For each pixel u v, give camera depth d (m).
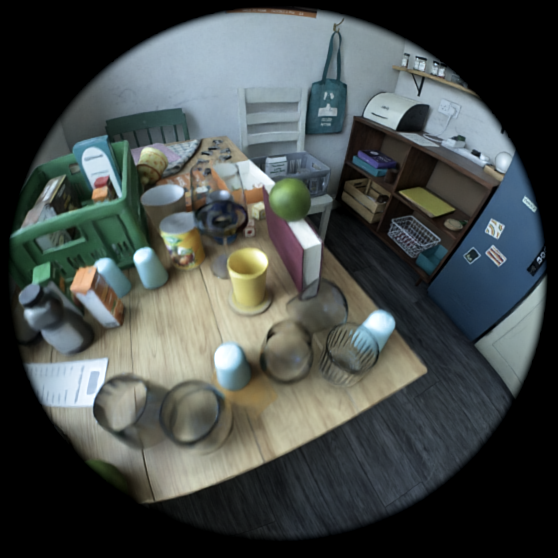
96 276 0.352
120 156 0.657
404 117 1.261
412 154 1.265
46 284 0.340
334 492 0.778
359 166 1.680
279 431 0.319
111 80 0.894
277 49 1.091
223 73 1.088
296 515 0.721
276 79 1.204
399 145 1.620
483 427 0.910
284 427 0.323
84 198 0.684
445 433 0.914
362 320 0.453
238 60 1.068
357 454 0.872
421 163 1.348
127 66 0.883
